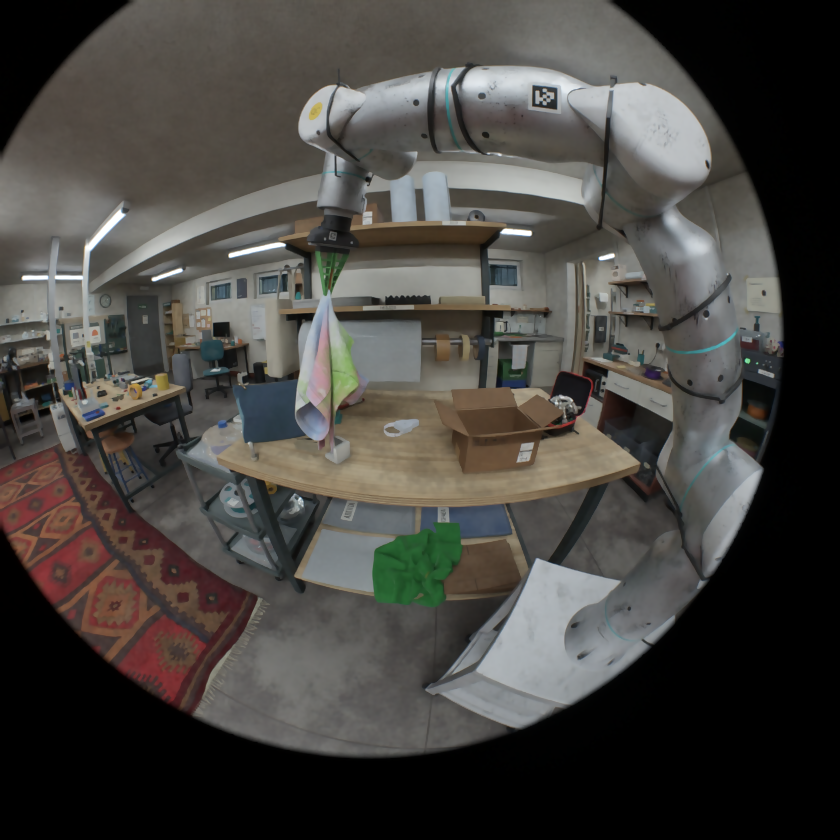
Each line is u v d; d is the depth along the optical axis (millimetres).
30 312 1145
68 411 972
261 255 3477
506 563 584
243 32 261
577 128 89
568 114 86
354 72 553
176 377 1806
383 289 973
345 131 227
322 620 537
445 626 481
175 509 1003
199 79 394
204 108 562
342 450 549
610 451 391
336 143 246
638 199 89
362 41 396
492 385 3050
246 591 610
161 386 1369
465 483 438
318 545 820
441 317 942
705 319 66
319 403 439
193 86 415
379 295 980
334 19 289
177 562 625
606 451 398
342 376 474
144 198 1061
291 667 283
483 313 887
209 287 4525
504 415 590
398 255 942
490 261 3404
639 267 1211
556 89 78
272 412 626
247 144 925
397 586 580
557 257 2734
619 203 116
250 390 602
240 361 4478
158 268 3008
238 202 1530
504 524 827
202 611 416
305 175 1381
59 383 935
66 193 486
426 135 188
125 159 607
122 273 2076
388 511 1043
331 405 495
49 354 839
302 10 233
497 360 2995
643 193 79
